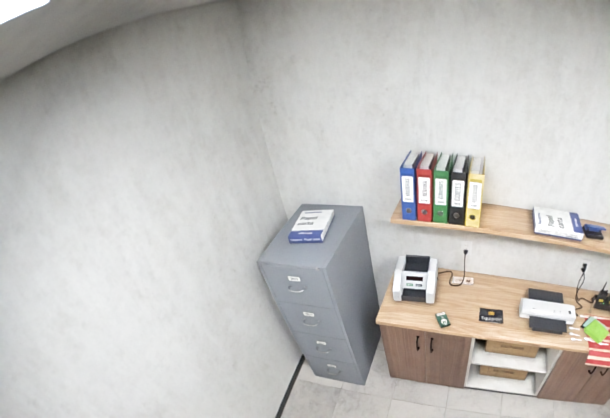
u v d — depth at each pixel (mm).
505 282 2289
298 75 1407
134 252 1001
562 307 2043
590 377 2191
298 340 2309
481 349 2394
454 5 1076
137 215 976
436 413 2548
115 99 676
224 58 1156
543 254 2131
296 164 1869
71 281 702
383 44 1262
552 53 1179
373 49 1286
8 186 356
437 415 2537
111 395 920
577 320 2079
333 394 2625
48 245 575
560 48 1150
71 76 439
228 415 1792
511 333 2004
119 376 969
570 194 1754
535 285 2278
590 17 993
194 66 997
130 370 1033
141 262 1050
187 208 1269
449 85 1401
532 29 1108
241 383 1926
